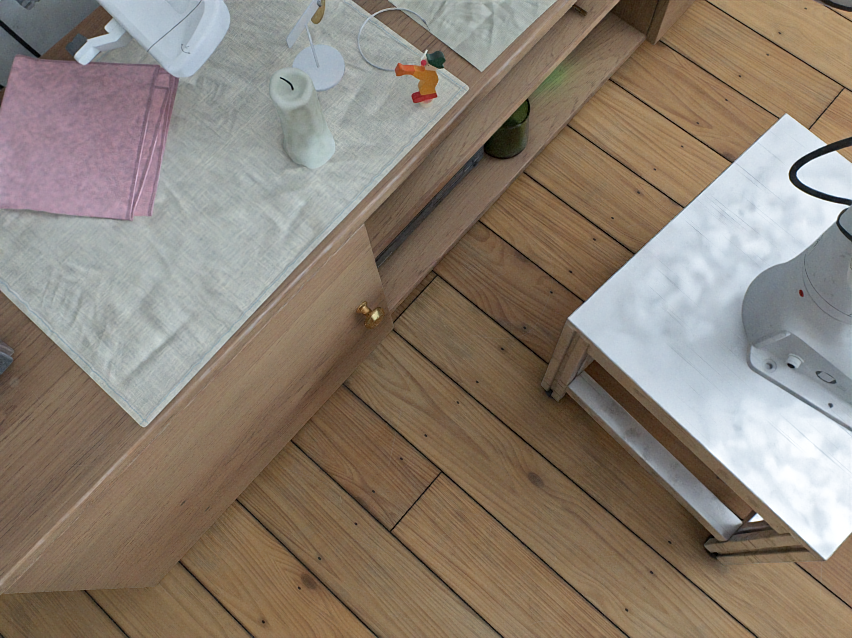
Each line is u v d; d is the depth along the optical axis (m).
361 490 1.324
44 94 0.911
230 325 0.828
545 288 1.418
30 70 0.922
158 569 1.113
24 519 0.777
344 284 0.959
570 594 1.261
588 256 1.433
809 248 0.853
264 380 0.958
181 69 0.659
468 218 1.293
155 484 0.902
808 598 1.246
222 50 0.931
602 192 1.470
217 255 0.852
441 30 0.926
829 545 0.900
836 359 0.880
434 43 0.923
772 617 1.240
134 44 0.938
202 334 0.826
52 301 0.844
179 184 0.880
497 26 0.924
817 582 1.252
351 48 0.924
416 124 0.890
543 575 1.271
